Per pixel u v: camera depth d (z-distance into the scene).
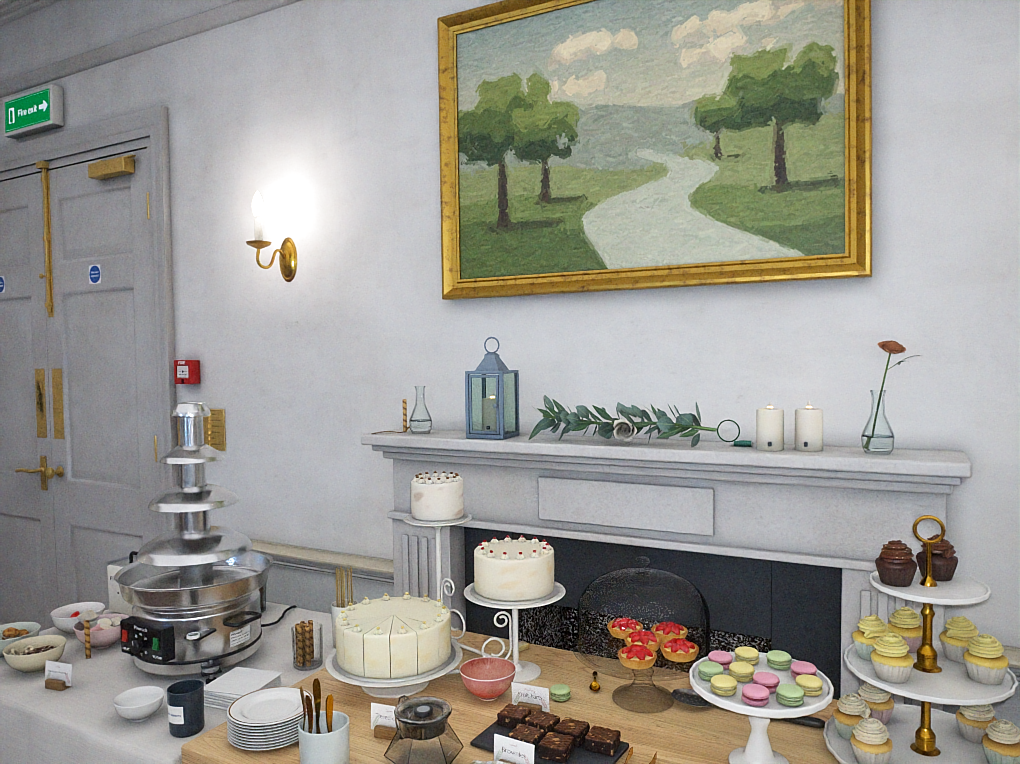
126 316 2.924
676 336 1.898
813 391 1.750
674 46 1.844
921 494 1.565
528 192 2.048
